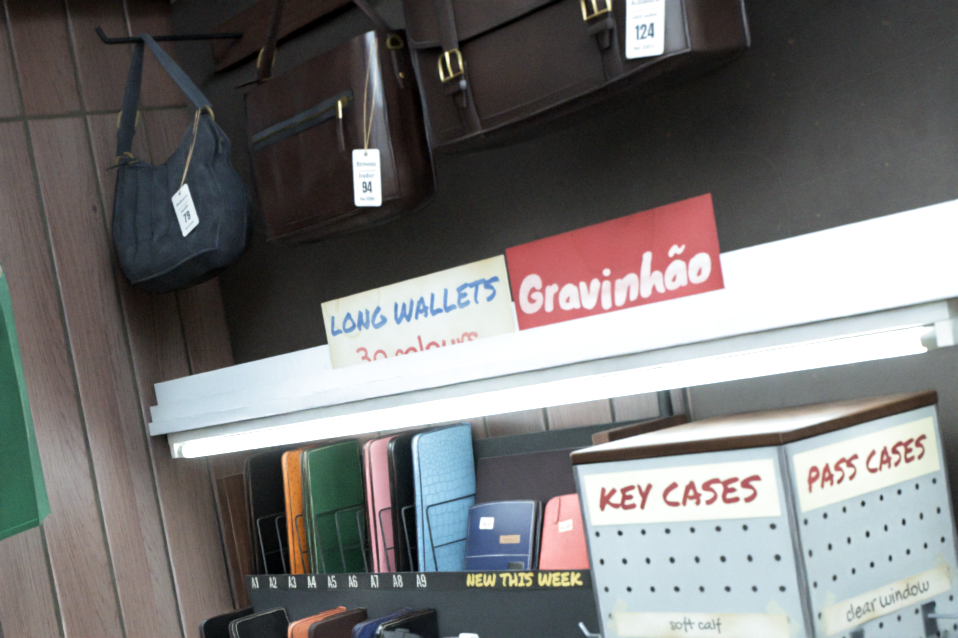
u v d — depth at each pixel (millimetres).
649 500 1274
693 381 1340
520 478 1768
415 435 1803
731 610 1228
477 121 1414
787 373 1483
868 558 1208
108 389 2147
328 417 1772
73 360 2121
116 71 2164
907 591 1232
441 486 1818
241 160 2139
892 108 1339
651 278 1362
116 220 2053
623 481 1293
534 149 1689
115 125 2161
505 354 1515
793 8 1398
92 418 2133
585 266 1422
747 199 1478
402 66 1583
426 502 1810
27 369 2083
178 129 2216
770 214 1461
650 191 1571
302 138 1676
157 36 1982
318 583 2004
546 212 1693
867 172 1370
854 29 1353
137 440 2170
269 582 2099
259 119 1739
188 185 1918
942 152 1310
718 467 1209
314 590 2015
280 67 2026
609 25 1260
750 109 1456
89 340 2133
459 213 1806
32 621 2079
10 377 1540
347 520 2027
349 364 1738
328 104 1625
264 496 2112
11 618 2063
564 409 1739
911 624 1235
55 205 2110
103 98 2152
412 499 1856
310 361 1800
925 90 1311
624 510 1299
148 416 2179
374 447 1872
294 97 1682
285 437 1856
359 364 1706
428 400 1623
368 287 1969
